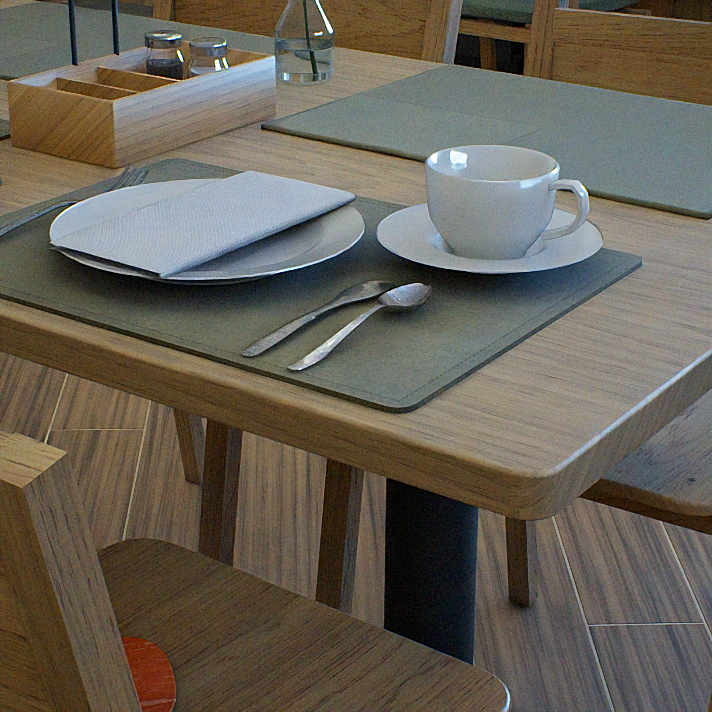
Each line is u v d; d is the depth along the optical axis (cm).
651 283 103.9
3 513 62.7
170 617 120.1
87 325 96.7
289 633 118.2
